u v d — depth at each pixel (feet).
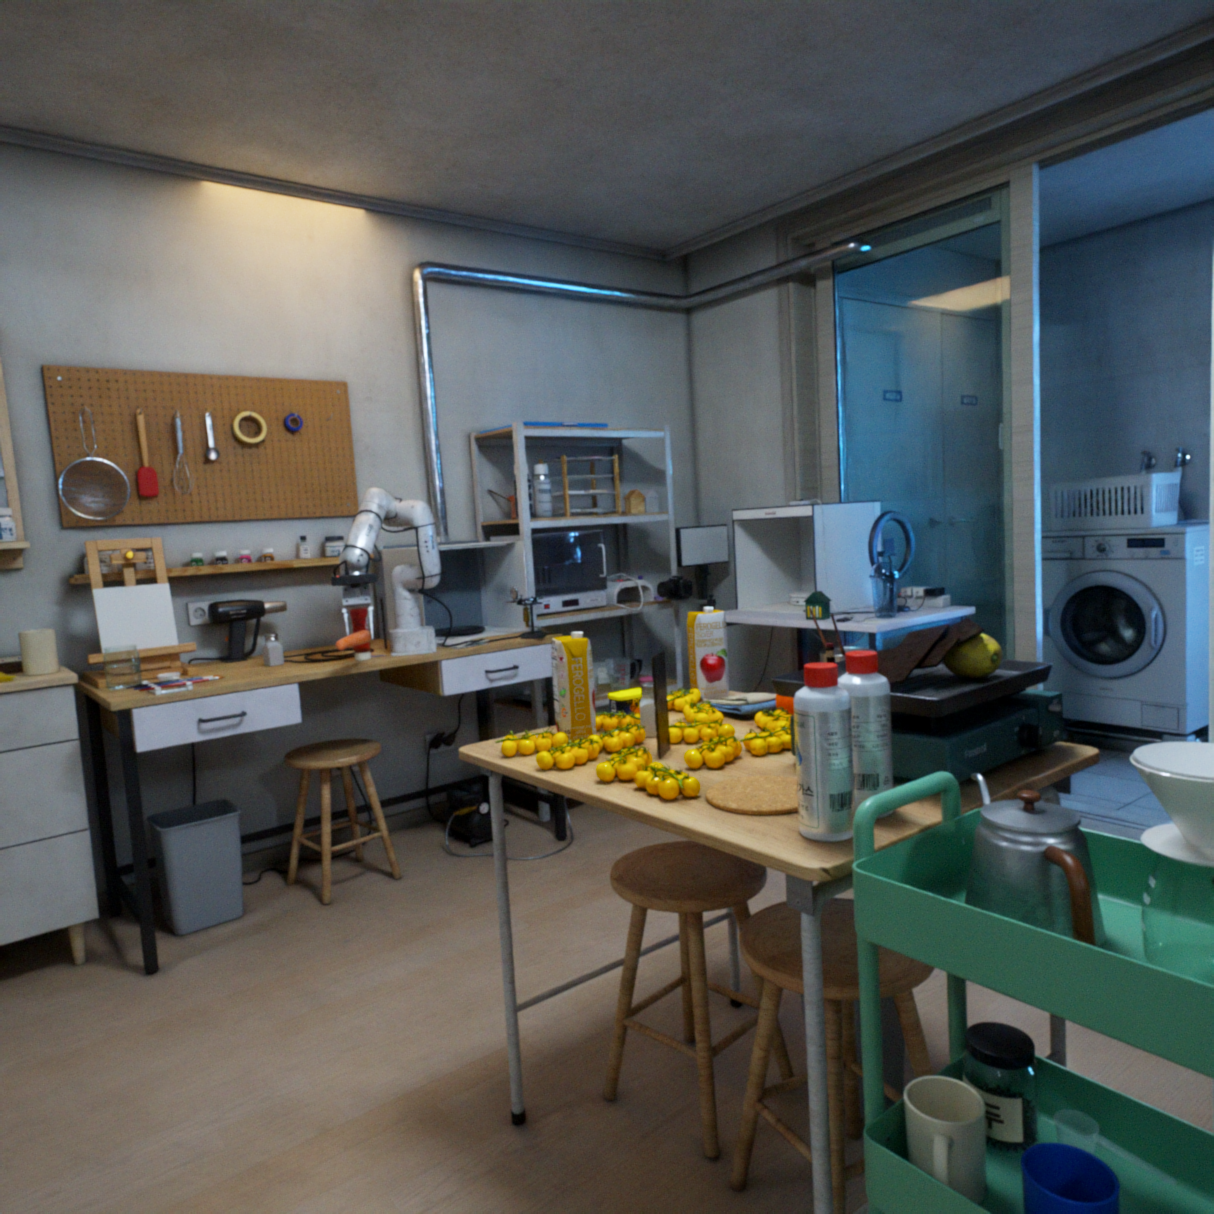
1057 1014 2.571
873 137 9.901
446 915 8.710
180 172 9.514
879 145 10.129
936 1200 2.964
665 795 4.182
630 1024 5.690
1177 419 13.482
